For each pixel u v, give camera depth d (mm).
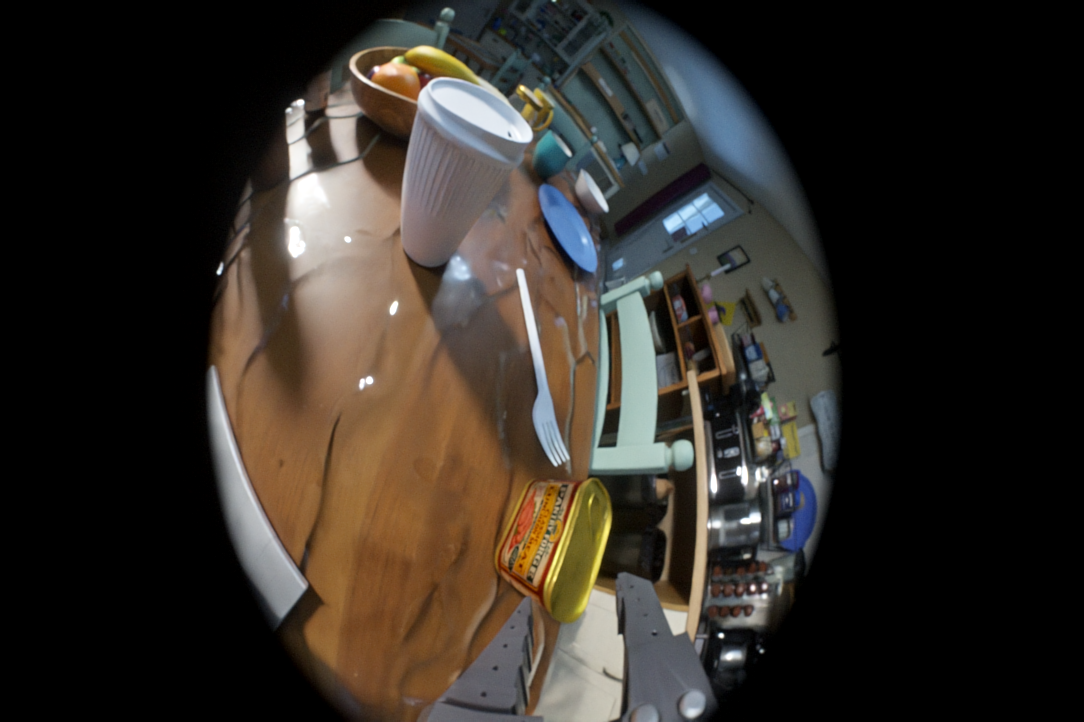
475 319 213
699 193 1621
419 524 136
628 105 1081
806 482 302
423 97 65
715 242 1299
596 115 1276
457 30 532
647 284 461
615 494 939
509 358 234
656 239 2102
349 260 129
